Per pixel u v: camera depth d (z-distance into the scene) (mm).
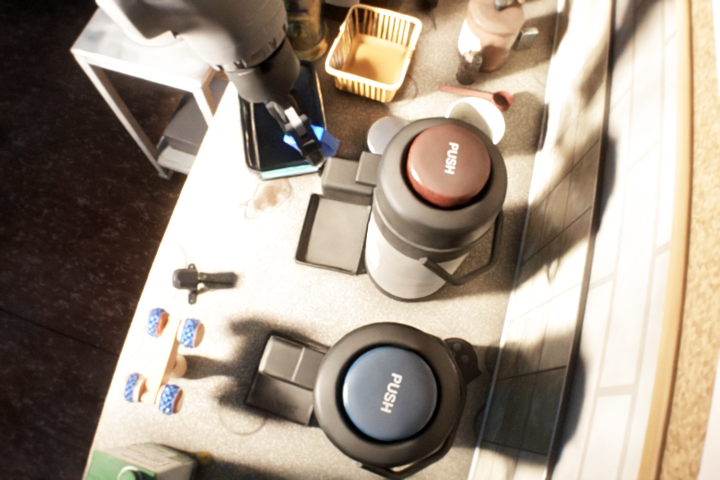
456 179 518
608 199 587
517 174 947
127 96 1975
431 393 461
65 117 1939
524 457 596
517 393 702
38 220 1812
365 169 582
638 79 570
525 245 890
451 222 533
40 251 1779
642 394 396
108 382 1665
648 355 405
